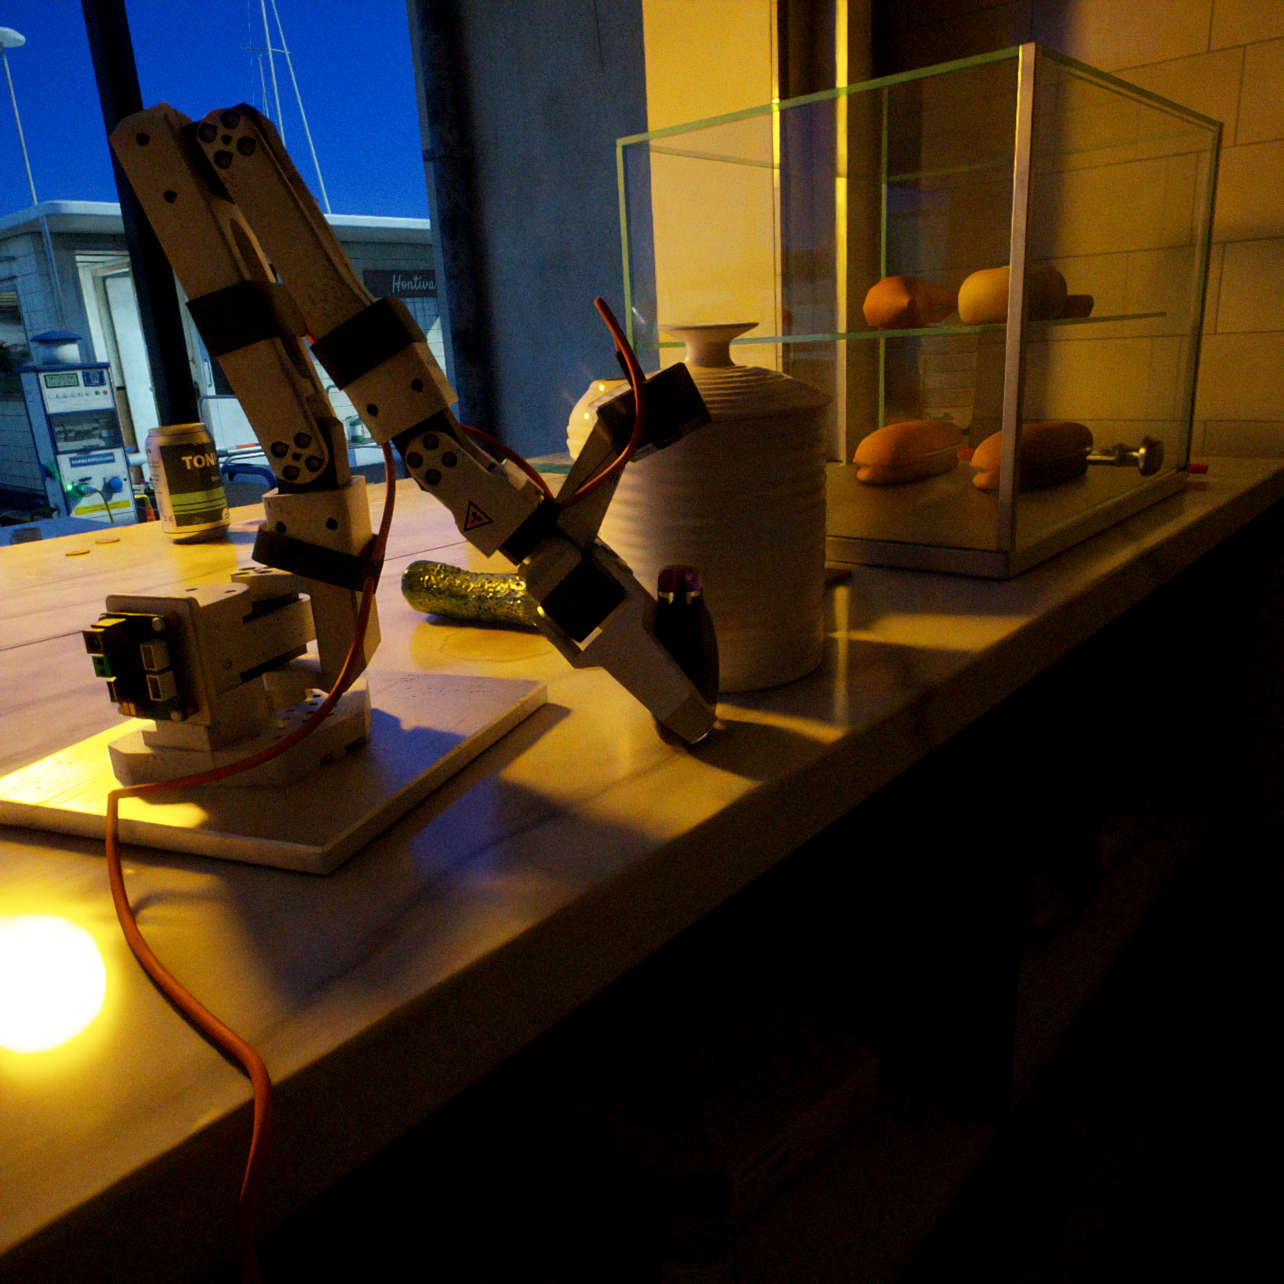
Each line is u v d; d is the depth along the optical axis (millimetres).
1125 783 1235
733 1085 777
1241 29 1091
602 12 2233
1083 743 1391
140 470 10134
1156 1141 1432
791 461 485
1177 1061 1418
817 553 517
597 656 421
